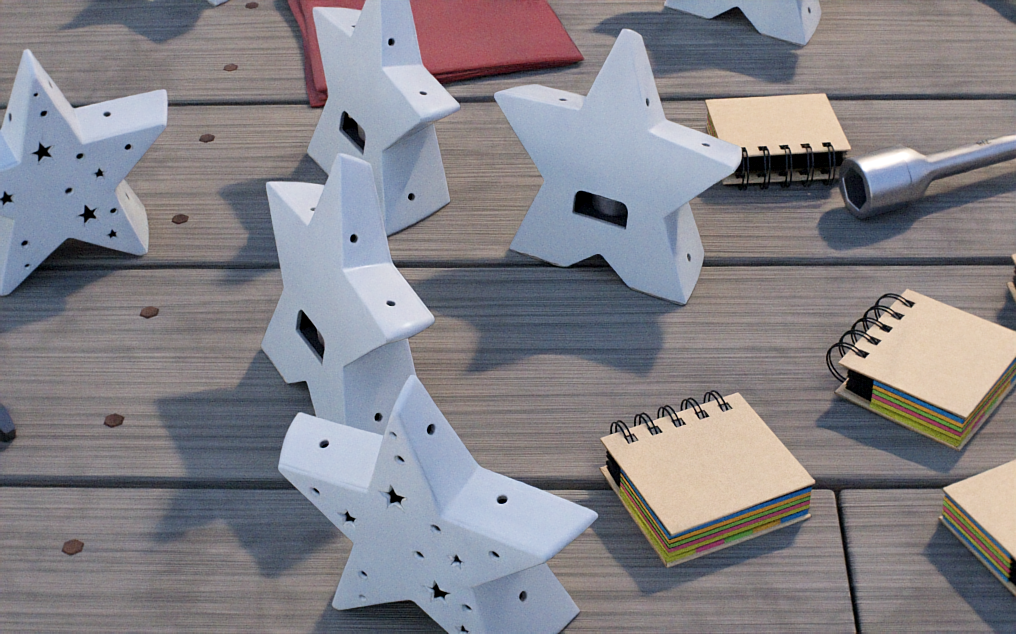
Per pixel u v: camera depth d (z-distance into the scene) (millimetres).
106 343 966
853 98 1161
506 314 976
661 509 815
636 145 961
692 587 804
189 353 957
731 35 1229
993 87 1161
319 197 920
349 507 753
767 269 1003
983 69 1181
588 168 981
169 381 938
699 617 789
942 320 922
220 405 920
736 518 817
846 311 969
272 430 903
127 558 830
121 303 996
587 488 869
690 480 830
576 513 719
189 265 1029
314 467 757
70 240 1049
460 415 908
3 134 976
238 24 1266
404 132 1006
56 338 971
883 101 1151
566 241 1003
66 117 966
